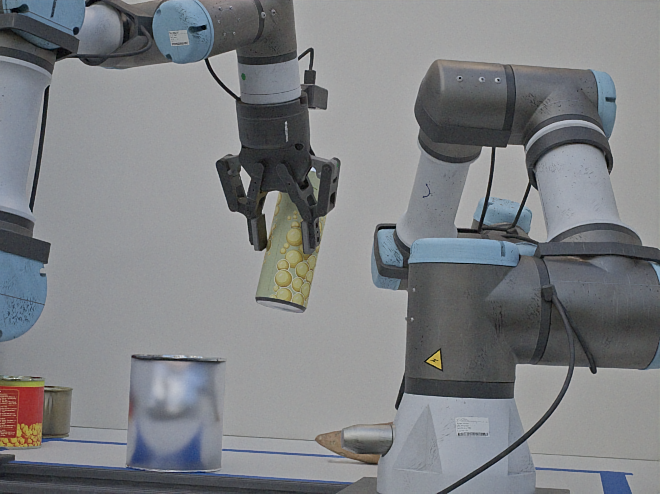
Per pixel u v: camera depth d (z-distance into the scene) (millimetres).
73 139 1999
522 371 1858
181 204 1962
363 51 1927
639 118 1851
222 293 1943
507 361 1091
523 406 1855
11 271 1108
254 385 1925
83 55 1224
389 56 1920
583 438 1838
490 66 1264
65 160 1999
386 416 1888
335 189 1443
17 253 1111
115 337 1968
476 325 1077
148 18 1333
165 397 1424
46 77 1163
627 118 1854
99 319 1974
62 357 1980
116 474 1226
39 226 2000
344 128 1925
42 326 1989
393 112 1914
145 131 1979
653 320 1099
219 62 1965
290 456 1659
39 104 1166
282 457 1642
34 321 1126
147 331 1959
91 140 1994
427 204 1344
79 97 2001
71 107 2003
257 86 1395
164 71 1980
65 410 1781
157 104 1979
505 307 1081
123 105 1988
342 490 1105
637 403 1827
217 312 1942
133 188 1977
